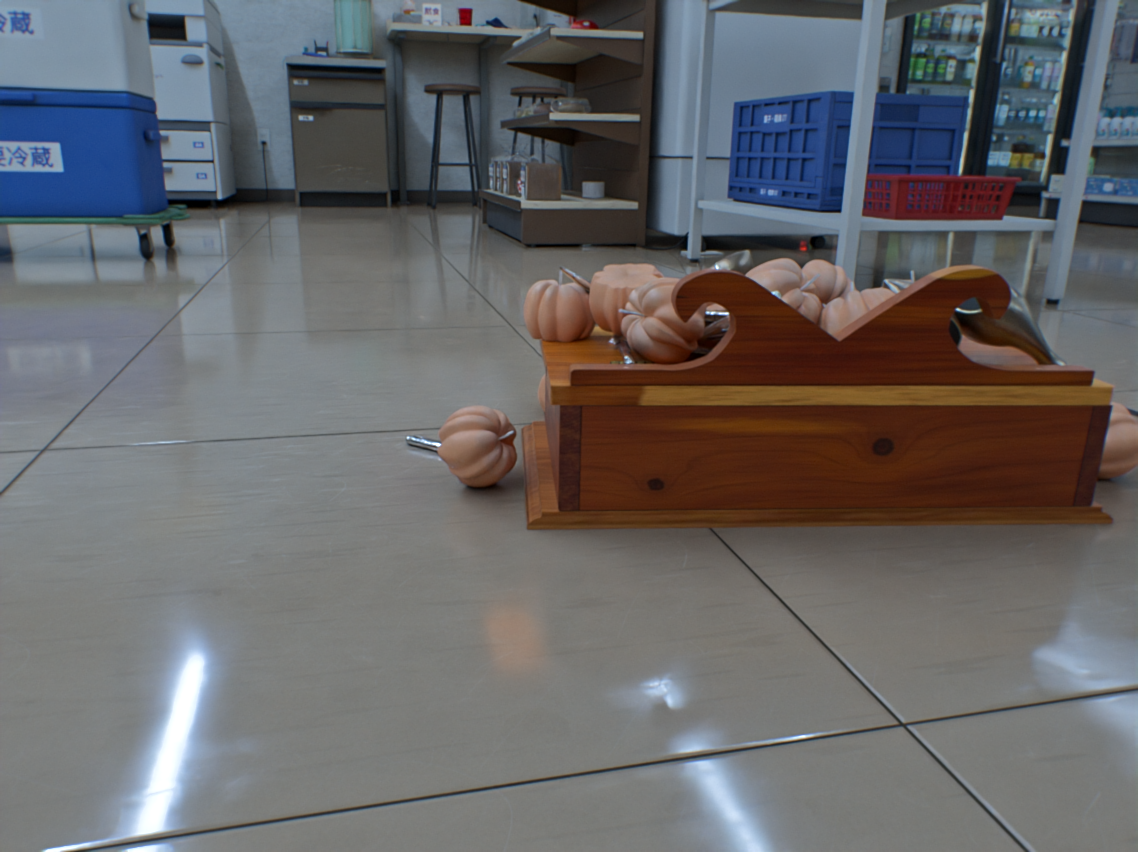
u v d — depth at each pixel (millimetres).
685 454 725
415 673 530
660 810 423
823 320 757
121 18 2230
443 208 4878
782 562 685
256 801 423
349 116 4636
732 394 712
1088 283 2325
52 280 2028
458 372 1255
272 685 515
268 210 4450
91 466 860
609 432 714
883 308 705
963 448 740
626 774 447
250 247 2780
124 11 2263
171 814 414
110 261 2379
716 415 716
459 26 4744
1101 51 1805
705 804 427
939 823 418
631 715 494
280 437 958
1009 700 515
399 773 444
